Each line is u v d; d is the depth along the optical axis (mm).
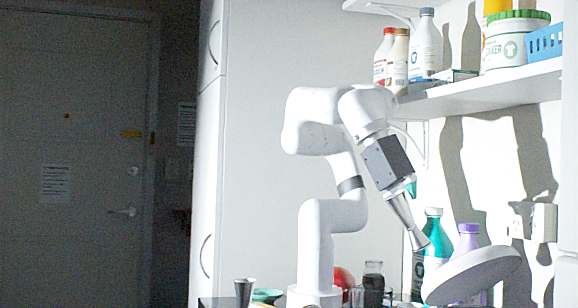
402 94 1547
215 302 1561
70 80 3230
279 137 1710
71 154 3224
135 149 3313
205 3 2029
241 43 1686
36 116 3181
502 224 1353
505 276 1165
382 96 1238
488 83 1032
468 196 1488
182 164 3377
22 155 3160
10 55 3148
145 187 3320
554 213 1182
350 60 1772
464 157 1512
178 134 3369
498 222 1367
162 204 3343
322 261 1334
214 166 1695
